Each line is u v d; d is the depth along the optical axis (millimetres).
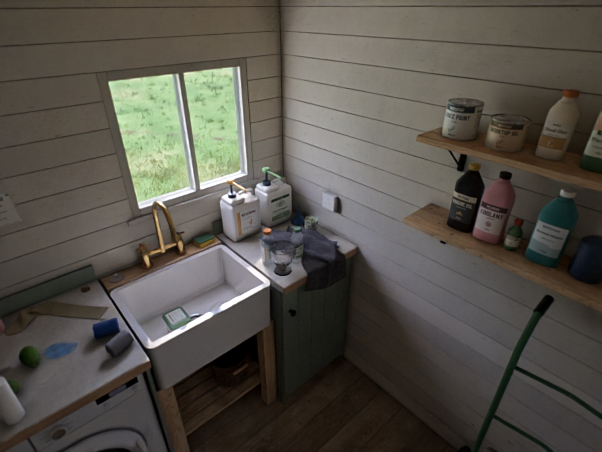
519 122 1108
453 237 1332
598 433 1360
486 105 1271
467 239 1320
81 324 1490
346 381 2313
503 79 1206
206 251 1964
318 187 2086
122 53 1467
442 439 2002
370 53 1545
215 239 2046
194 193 1933
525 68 1150
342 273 1939
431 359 1873
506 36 1159
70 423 1291
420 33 1359
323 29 1687
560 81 1094
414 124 1502
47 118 1385
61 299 1618
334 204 1988
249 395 2233
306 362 2138
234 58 1795
